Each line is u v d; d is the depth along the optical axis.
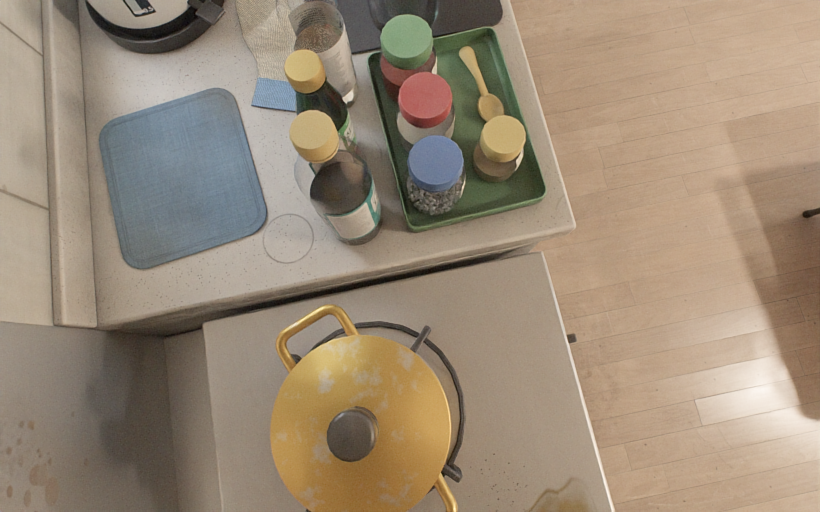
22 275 0.446
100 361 0.528
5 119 0.465
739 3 1.557
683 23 1.546
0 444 0.388
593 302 1.358
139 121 0.571
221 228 0.539
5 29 0.490
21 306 0.438
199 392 0.650
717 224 1.398
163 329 0.619
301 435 0.392
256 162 0.559
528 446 0.519
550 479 0.511
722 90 1.491
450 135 0.521
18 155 0.472
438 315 0.552
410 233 0.535
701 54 1.520
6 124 0.465
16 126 0.477
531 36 1.551
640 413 1.290
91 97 0.584
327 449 0.385
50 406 0.446
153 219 0.544
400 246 0.532
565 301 1.361
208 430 0.639
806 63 1.503
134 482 0.542
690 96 1.489
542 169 0.547
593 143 1.464
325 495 0.385
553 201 0.539
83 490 0.465
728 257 1.376
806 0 1.552
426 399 0.401
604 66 1.520
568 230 0.536
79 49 0.594
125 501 0.521
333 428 0.354
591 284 1.370
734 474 1.251
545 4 1.576
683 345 1.326
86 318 0.506
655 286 1.363
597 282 1.371
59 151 0.518
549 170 0.547
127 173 0.557
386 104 0.568
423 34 0.486
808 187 1.415
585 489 0.508
